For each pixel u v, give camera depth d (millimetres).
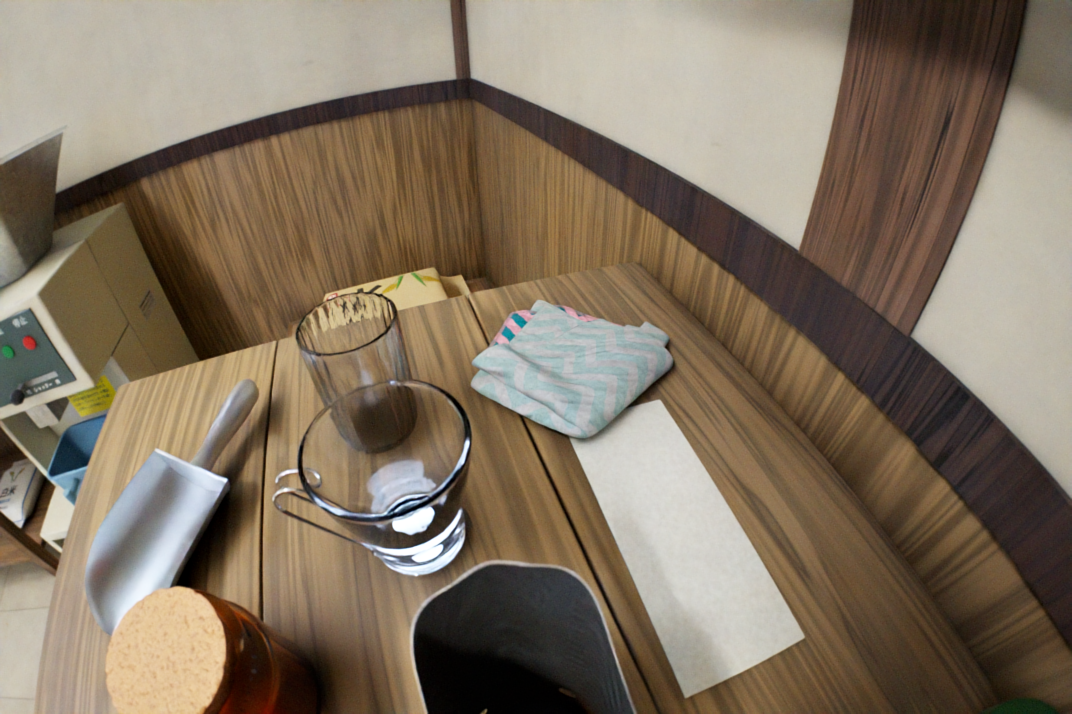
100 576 216
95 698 171
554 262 787
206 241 1026
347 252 1196
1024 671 133
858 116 200
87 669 183
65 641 193
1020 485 147
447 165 1133
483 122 992
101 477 299
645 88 397
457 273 1355
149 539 251
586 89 506
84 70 633
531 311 417
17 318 512
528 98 692
